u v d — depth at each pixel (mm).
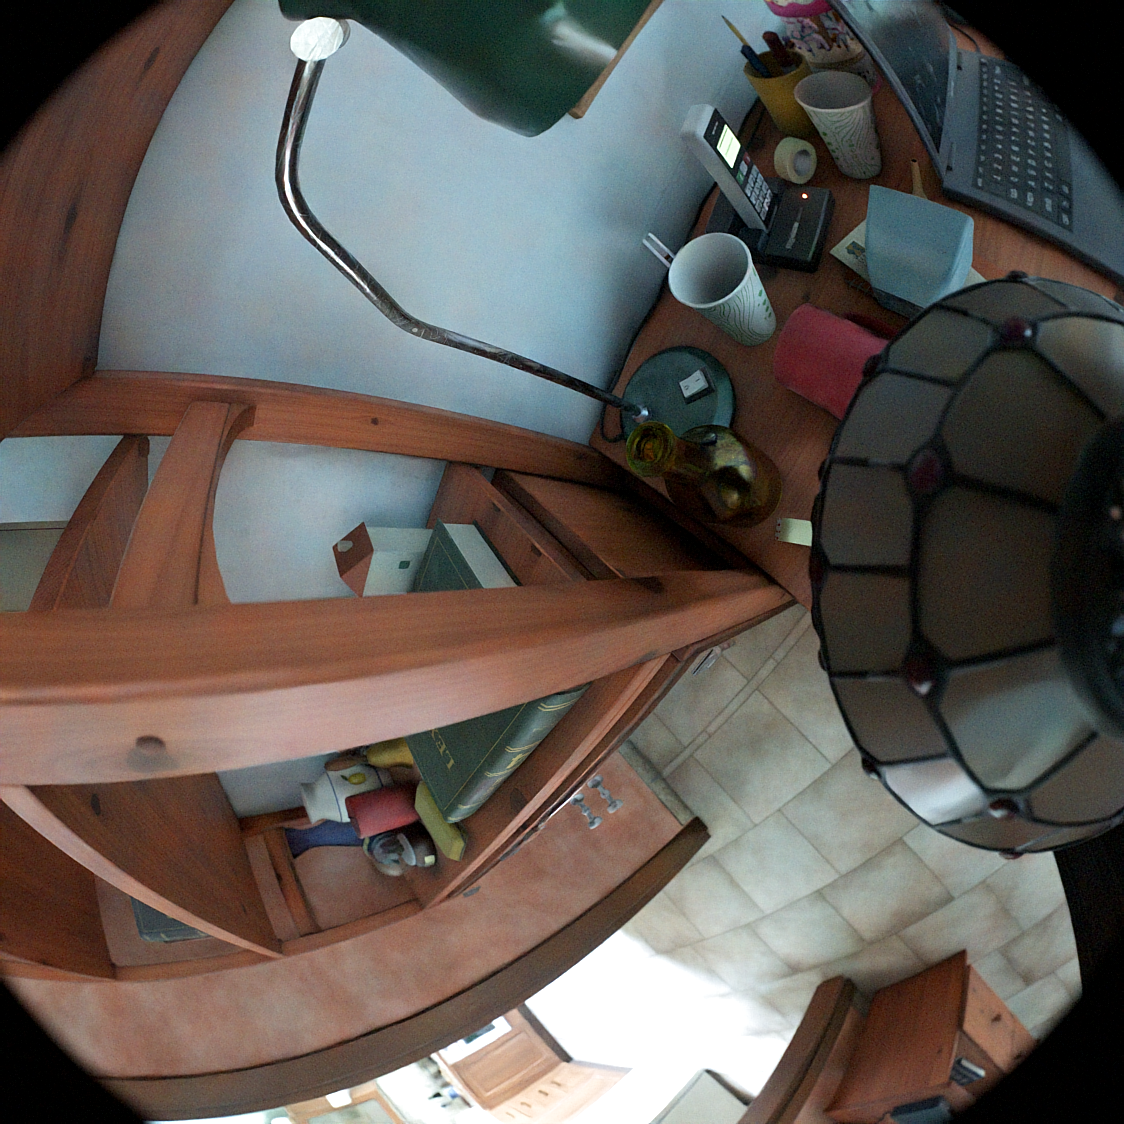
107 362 159
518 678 146
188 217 139
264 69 83
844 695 97
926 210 123
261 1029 261
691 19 147
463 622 127
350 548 363
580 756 305
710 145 189
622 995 1303
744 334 315
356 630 104
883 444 78
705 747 1140
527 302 359
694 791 1158
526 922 700
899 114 129
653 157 294
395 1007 427
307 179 176
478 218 274
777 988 781
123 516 168
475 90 72
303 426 273
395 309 207
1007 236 111
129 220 106
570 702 264
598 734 286
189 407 193
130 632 63
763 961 857
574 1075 1249
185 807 219
